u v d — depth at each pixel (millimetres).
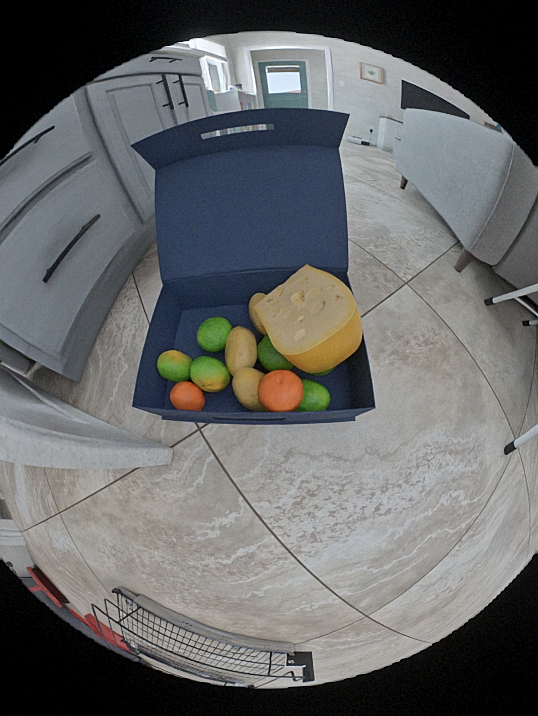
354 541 249
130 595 165
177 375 339
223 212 306
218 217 311
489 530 154
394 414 335
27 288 174
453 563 152
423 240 534
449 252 511
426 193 476
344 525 266
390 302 431
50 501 272
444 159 263
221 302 441
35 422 102
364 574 210
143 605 145
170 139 178
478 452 267
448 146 197
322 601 189
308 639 119
